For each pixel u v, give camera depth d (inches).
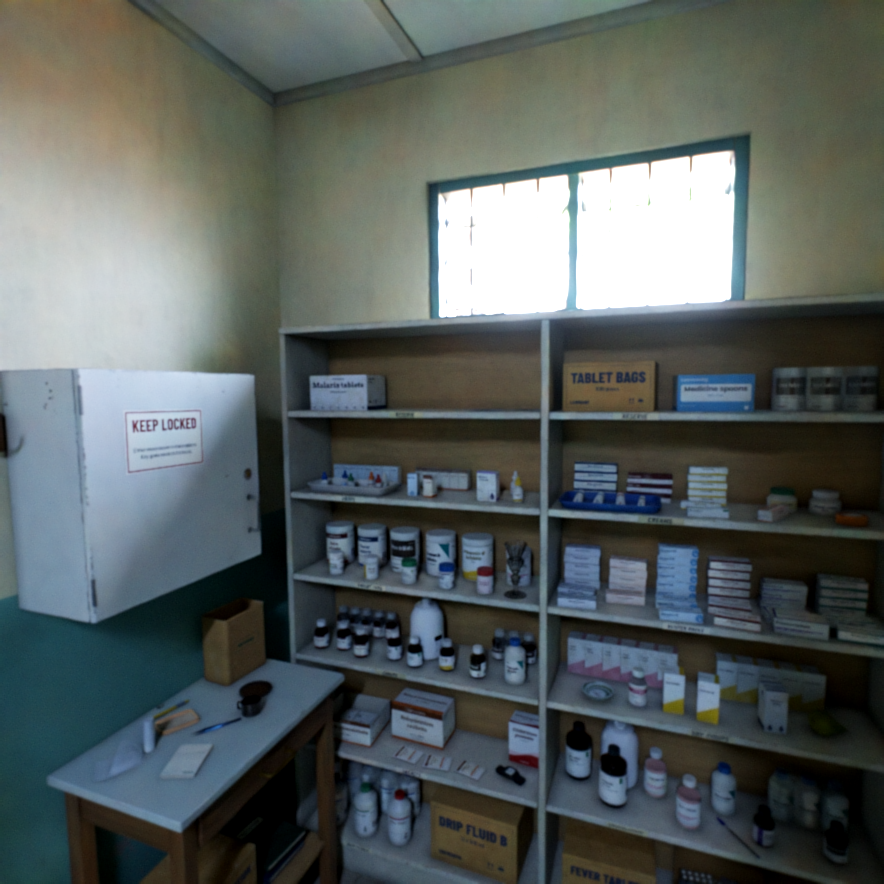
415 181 77.27
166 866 62.29
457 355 76.96
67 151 55.38
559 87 69.42
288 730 62.77
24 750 52.91
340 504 85.89
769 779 65.19
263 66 76.38
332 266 83.11
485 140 73.30
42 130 53.10
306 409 79.27
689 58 64.07
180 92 68.15
